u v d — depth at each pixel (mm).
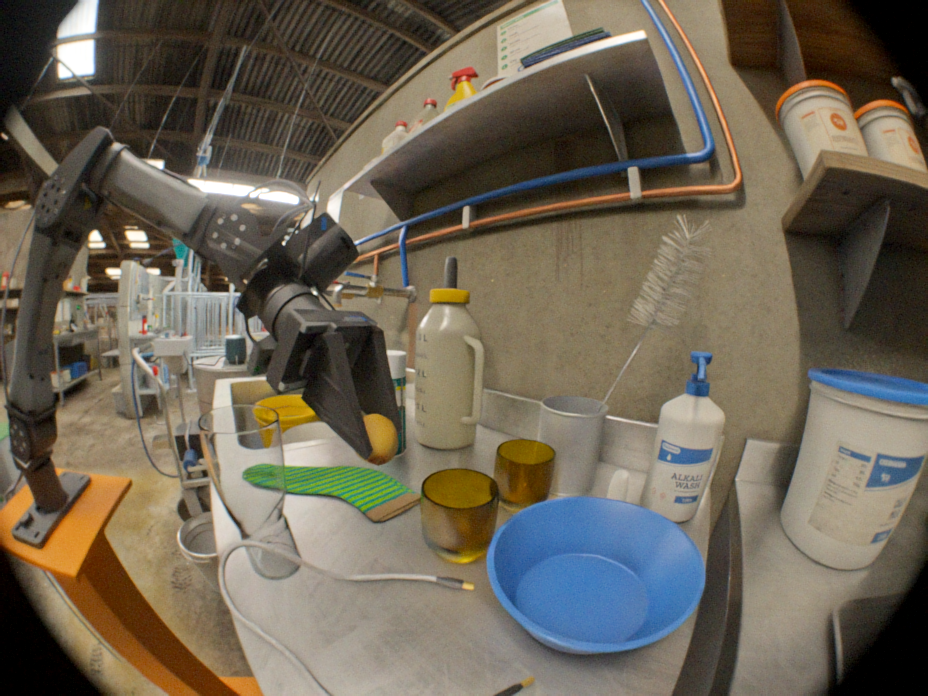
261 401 831
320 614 146
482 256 677
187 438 983
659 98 314
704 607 166
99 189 95
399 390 477
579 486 363
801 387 233
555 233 543
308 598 160
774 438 260
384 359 262
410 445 534
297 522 263
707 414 256
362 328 241
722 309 336
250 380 870
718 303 340
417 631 149
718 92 263
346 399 198
